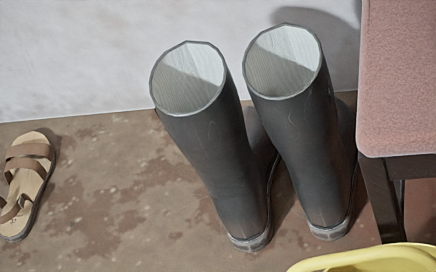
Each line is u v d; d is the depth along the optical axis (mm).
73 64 2097
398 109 1400
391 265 1578
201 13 1948
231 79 1650
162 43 2022
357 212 1884
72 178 2114
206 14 1949
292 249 1872
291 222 1908
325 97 1620
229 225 1838
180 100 1745
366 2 1541
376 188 1465
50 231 2044
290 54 1693
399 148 1380
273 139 1677
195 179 2029
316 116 1620
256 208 1822
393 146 1380
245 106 2110
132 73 2098
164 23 1979
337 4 1891
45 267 1993
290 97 1570
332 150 1714
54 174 2134
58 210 2072
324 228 1835
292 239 1885
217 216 1961
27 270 2000
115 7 1961
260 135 1958
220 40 1998
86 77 2123
